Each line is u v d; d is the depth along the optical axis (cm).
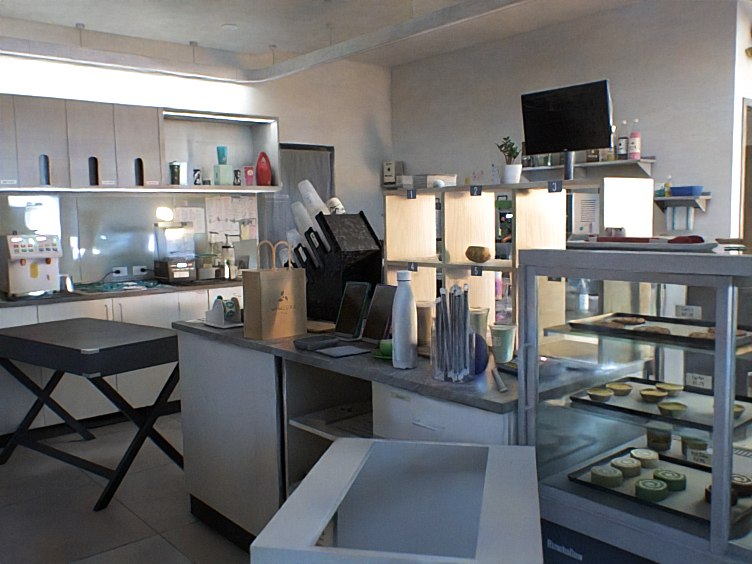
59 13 482.5
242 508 287.9
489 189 237.5
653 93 509.7
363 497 177.7
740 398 177.4
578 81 556.2
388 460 175.4
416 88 696.4
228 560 282.0
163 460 400.3
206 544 296.2
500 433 179.3
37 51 489.7
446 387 192.7
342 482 148.9
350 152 694.8
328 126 675.3
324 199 683.6
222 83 599.4
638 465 184.4
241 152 612.9
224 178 566.3
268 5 473.7
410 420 205.5
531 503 136.3
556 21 560.7
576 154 562.6
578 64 555.1
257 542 122.2
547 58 576.7
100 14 486.7
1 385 419.5
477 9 410.6
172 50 568.6
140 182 519.8
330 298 307.1
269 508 270.9
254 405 273.9
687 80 490.0
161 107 521.0
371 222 717.9
